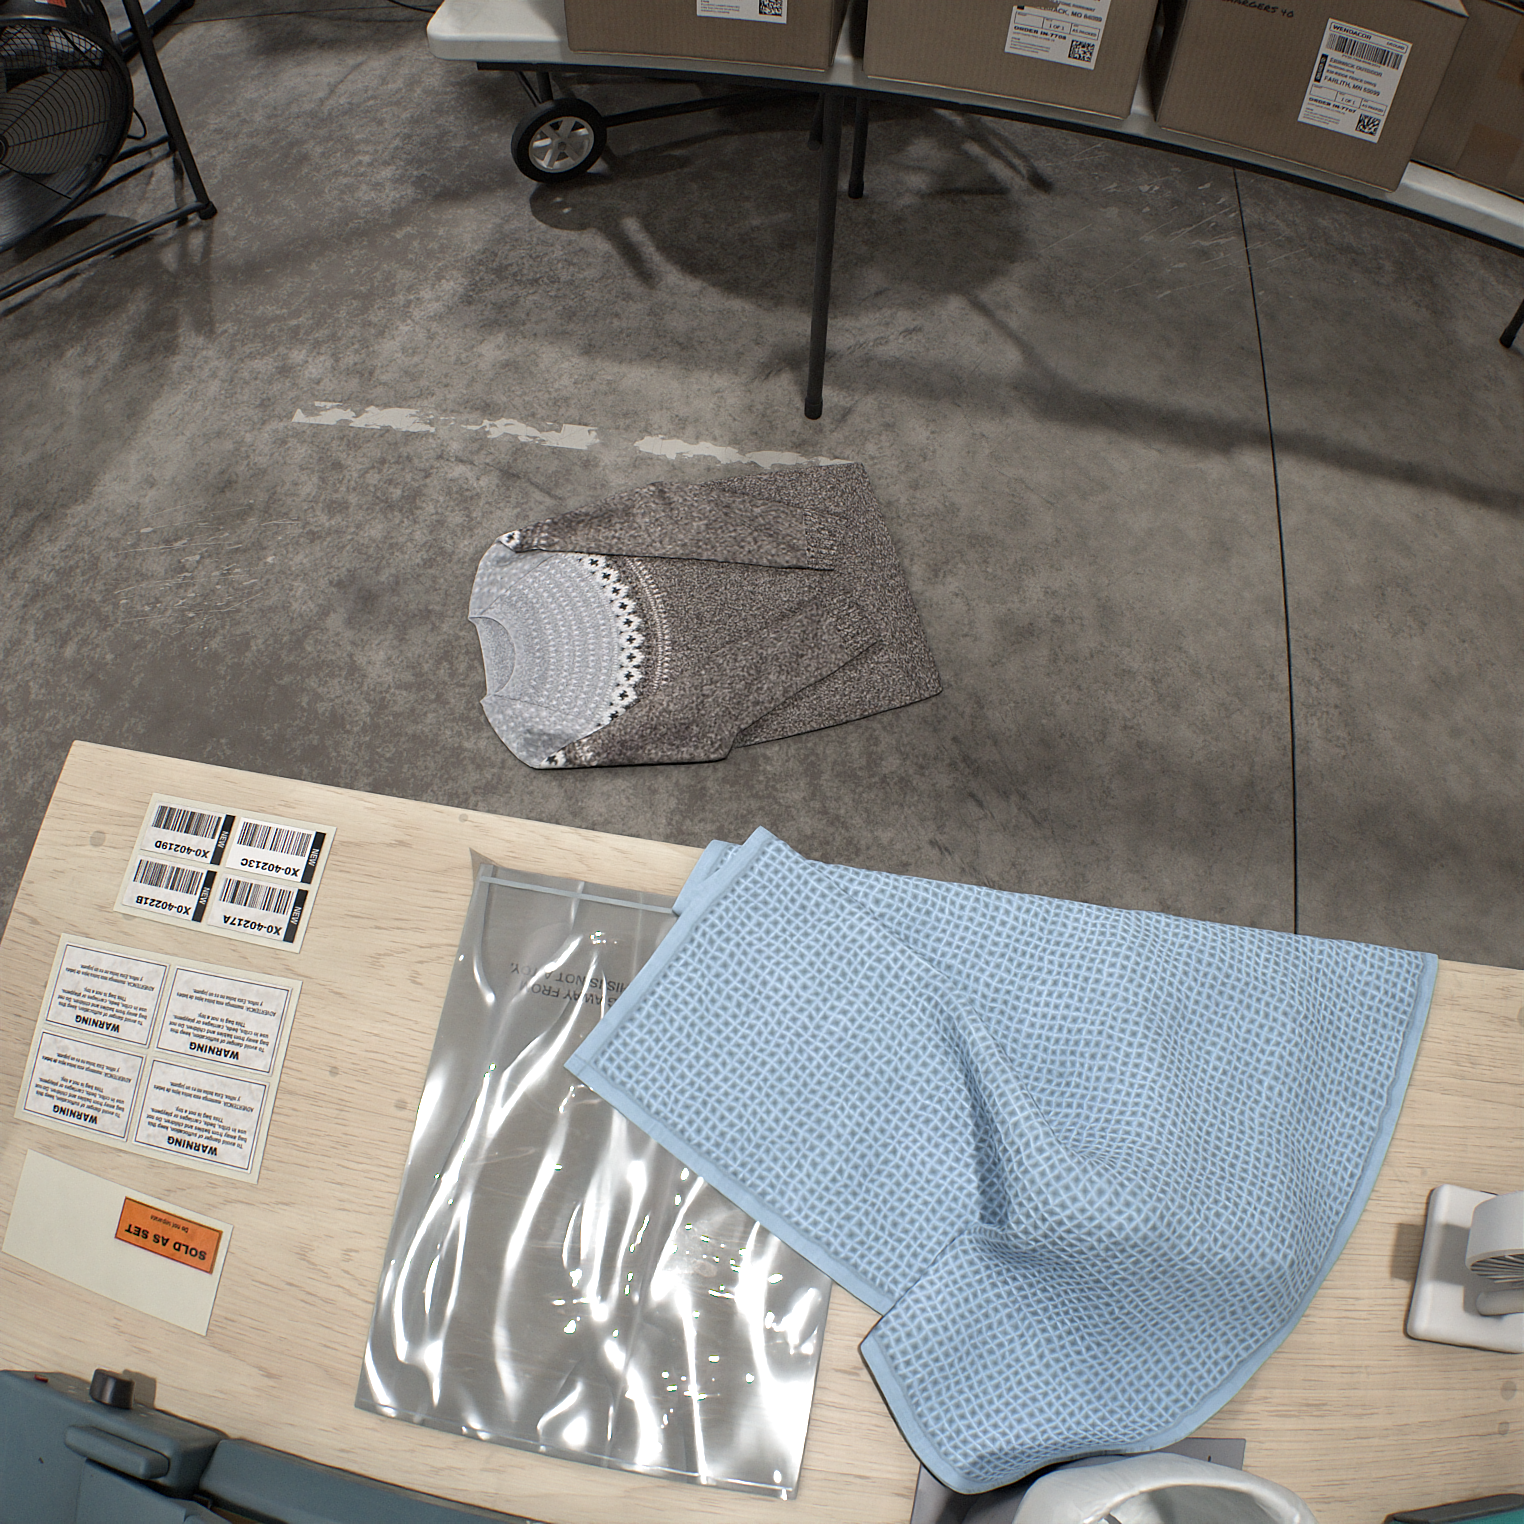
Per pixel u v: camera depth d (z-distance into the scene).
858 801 1.707
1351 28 1.062
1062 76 1.228
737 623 1.816
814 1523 0.548
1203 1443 0.560
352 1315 0.587
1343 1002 0.664
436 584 1.847
